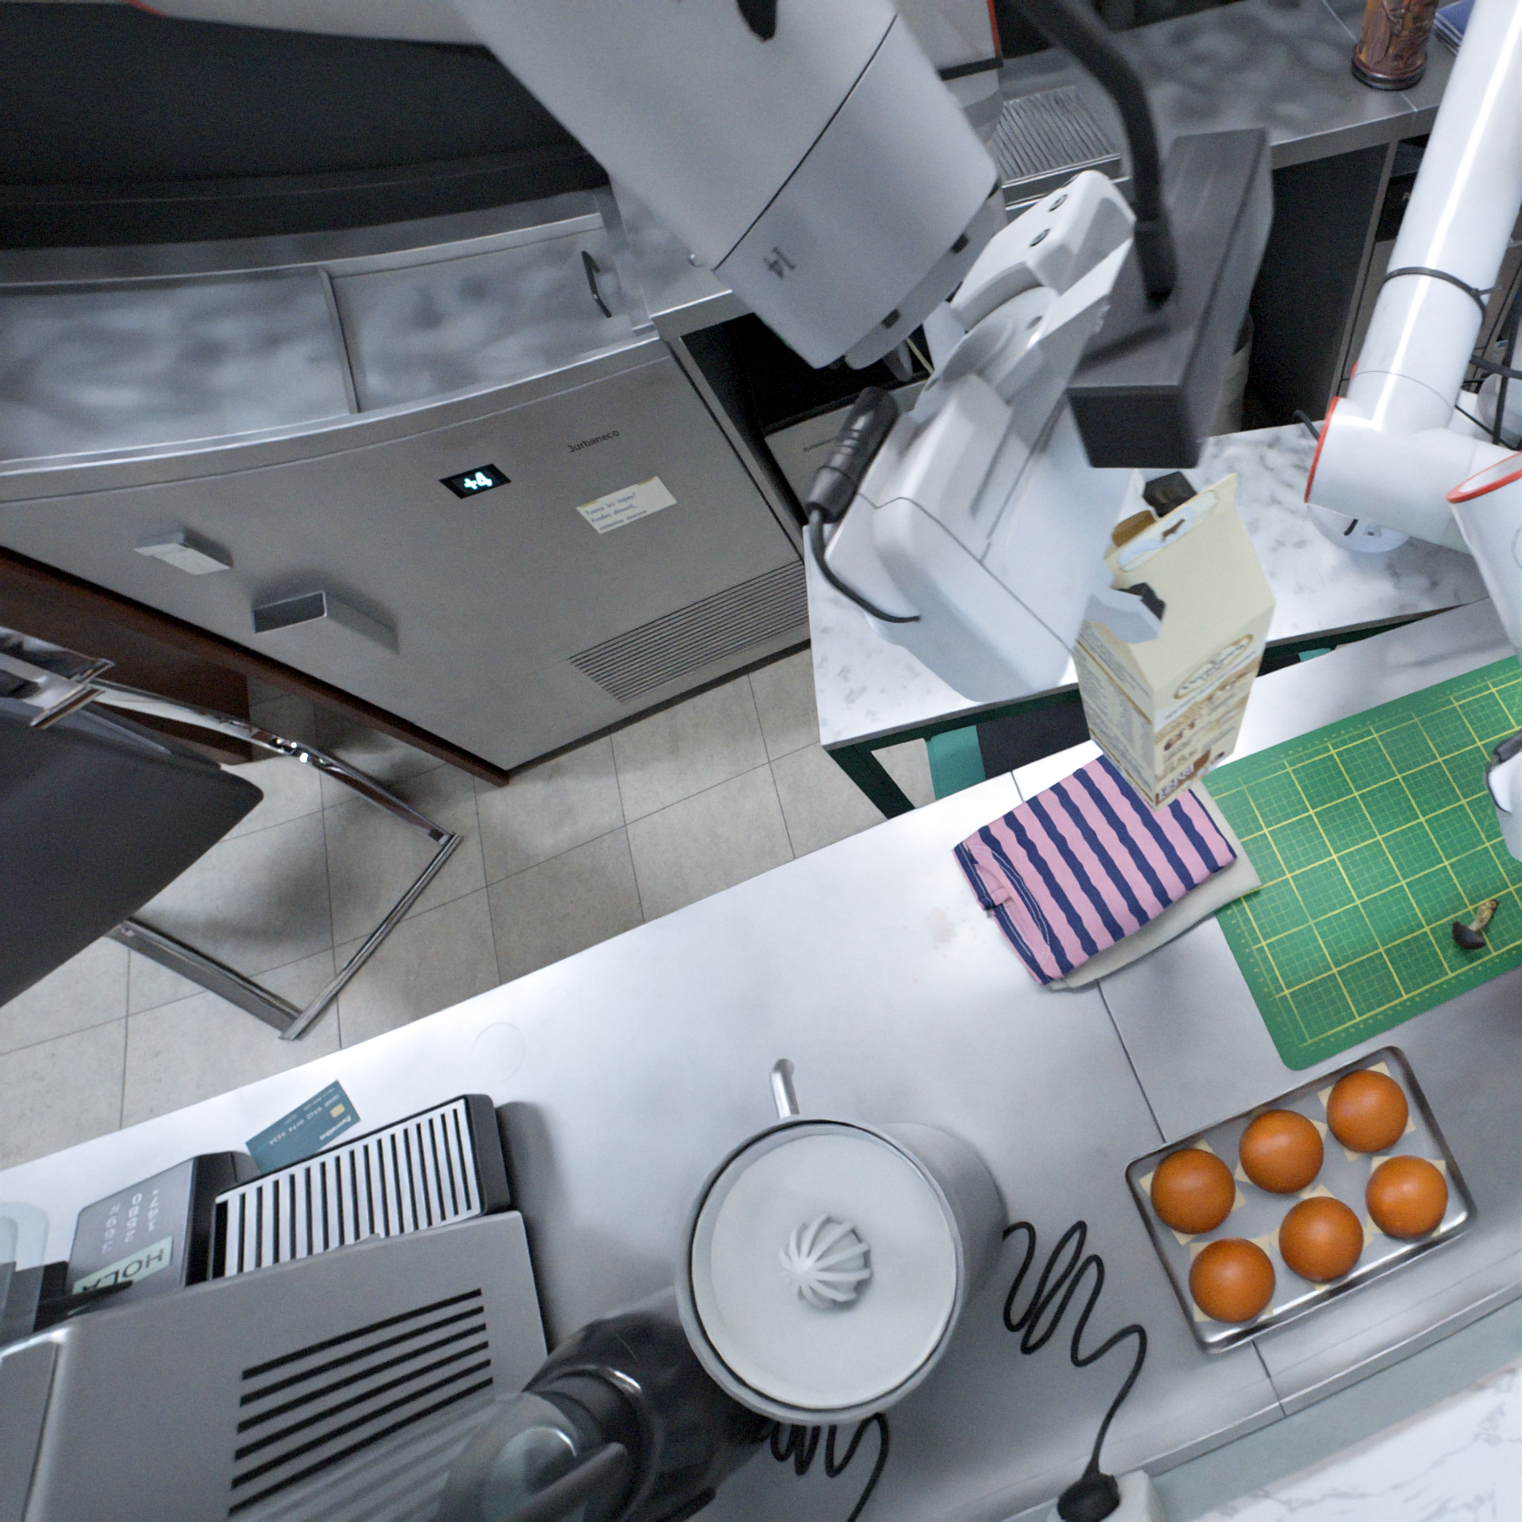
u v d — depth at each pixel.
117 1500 0.383
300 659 1.266
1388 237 1.407
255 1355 0.434
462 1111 0.629
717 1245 0.480
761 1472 0.585
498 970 1.623
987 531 0.216
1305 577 0.955
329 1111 0.666
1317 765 0.775
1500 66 0.433
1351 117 1.166
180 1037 1.574
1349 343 1.650
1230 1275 0.606
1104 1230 0.651
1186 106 1.171
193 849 1.258
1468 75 0.443
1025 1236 0.649
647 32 0.137
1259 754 0.778
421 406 1.014
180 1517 0.396
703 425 1.212
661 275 1.042
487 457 1.100
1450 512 0.496
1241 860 0.728
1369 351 0.491
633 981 0.708
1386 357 0.480
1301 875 0.742
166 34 1.043
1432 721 0.791
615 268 1.128
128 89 1.069
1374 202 1.327
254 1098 0.670
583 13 0.135
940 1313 0.471
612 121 0.148
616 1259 0.633
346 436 1.011
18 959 1.167
